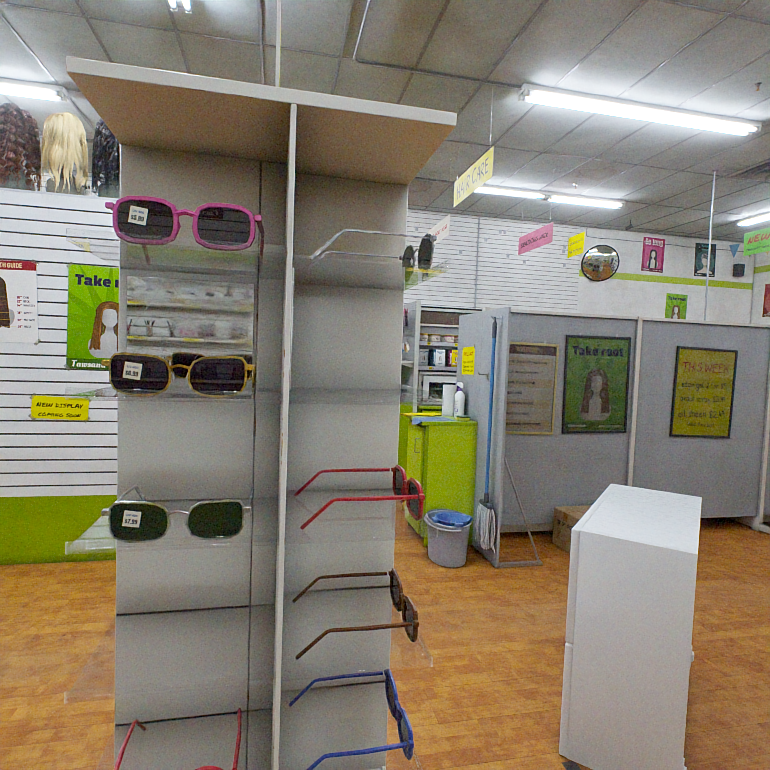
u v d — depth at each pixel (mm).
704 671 2192
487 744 1731
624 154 5739
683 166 6029
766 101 4480
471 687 2027
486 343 3415
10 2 3546
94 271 2982
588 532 1630
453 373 5302
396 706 693
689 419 3926
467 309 5708
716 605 2803
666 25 3527
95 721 1769
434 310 5609
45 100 4971
